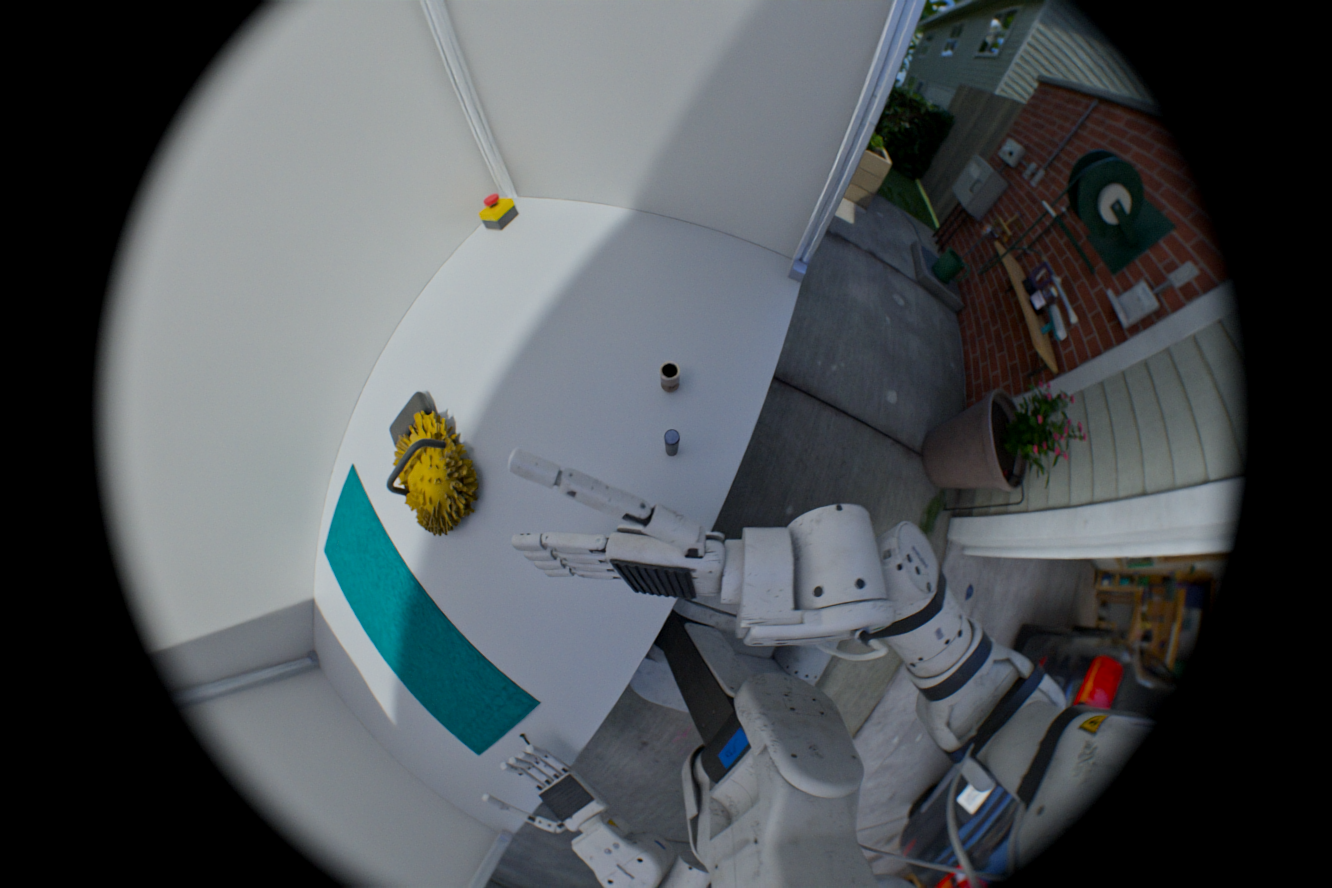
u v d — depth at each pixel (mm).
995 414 689
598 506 153
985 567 828
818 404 1131
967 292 1226
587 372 399
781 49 133
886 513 982
